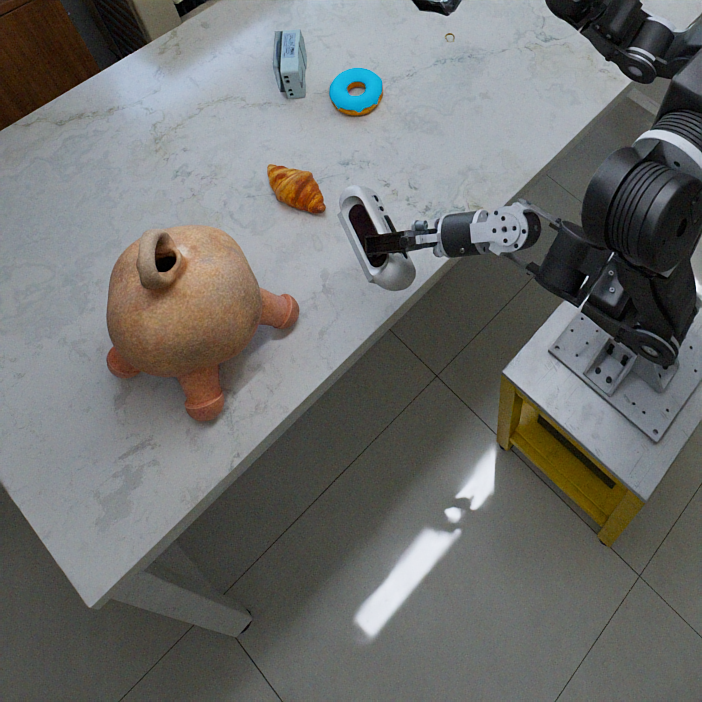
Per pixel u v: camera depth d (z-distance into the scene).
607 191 0.743
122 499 0.970
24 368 1.062
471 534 1.599
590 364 1.335
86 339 1.093
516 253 2.015
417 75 1.445
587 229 0.766
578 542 1.604
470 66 1.468
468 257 1.998
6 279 1.140
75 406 1.035
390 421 1.729
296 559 1.550
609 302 0.893
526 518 1.625
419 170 1.312
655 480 1.257
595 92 1.449
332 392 1.760
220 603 1.284
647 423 1.303
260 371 1.082
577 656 1.482
